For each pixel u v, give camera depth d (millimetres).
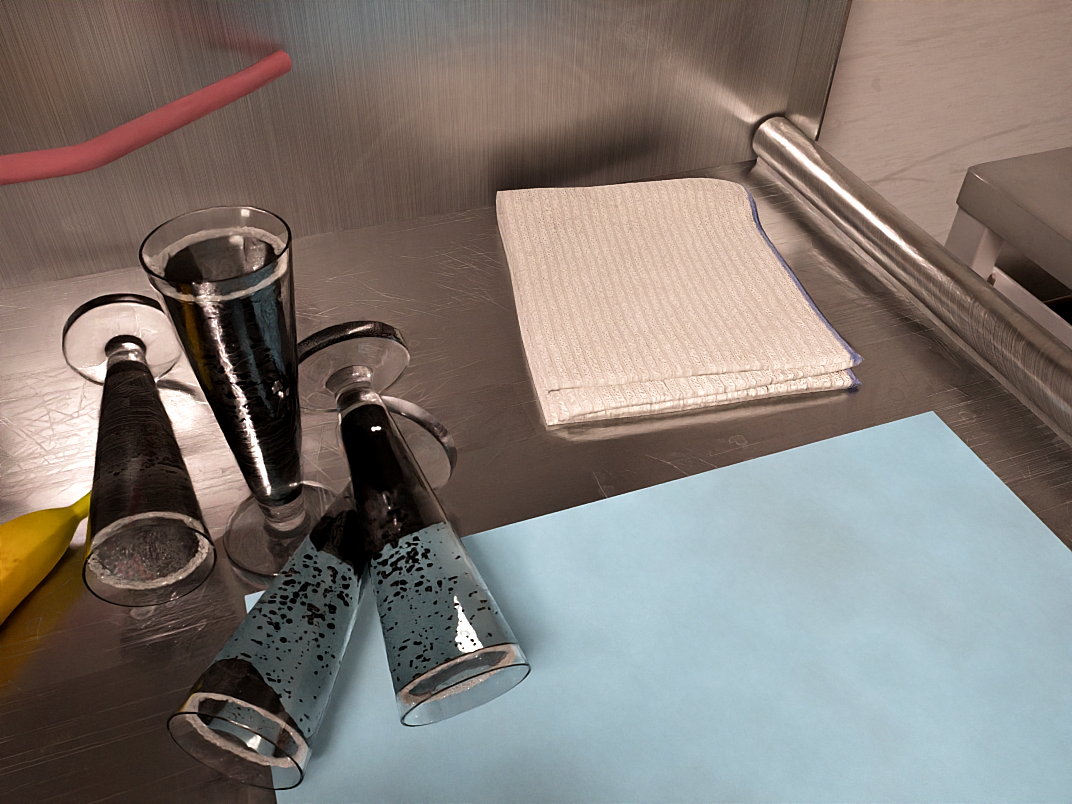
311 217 701
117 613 456
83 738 408
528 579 474
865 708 424
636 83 723
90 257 661
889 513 511
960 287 611
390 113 669
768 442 552
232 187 664
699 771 400
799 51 753
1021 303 671
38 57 567
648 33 699
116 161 624
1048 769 404
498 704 422
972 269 680
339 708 420
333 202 699
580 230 689
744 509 511
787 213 746
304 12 604
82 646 442
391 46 638
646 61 713
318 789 392
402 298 653
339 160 679
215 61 604
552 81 697
